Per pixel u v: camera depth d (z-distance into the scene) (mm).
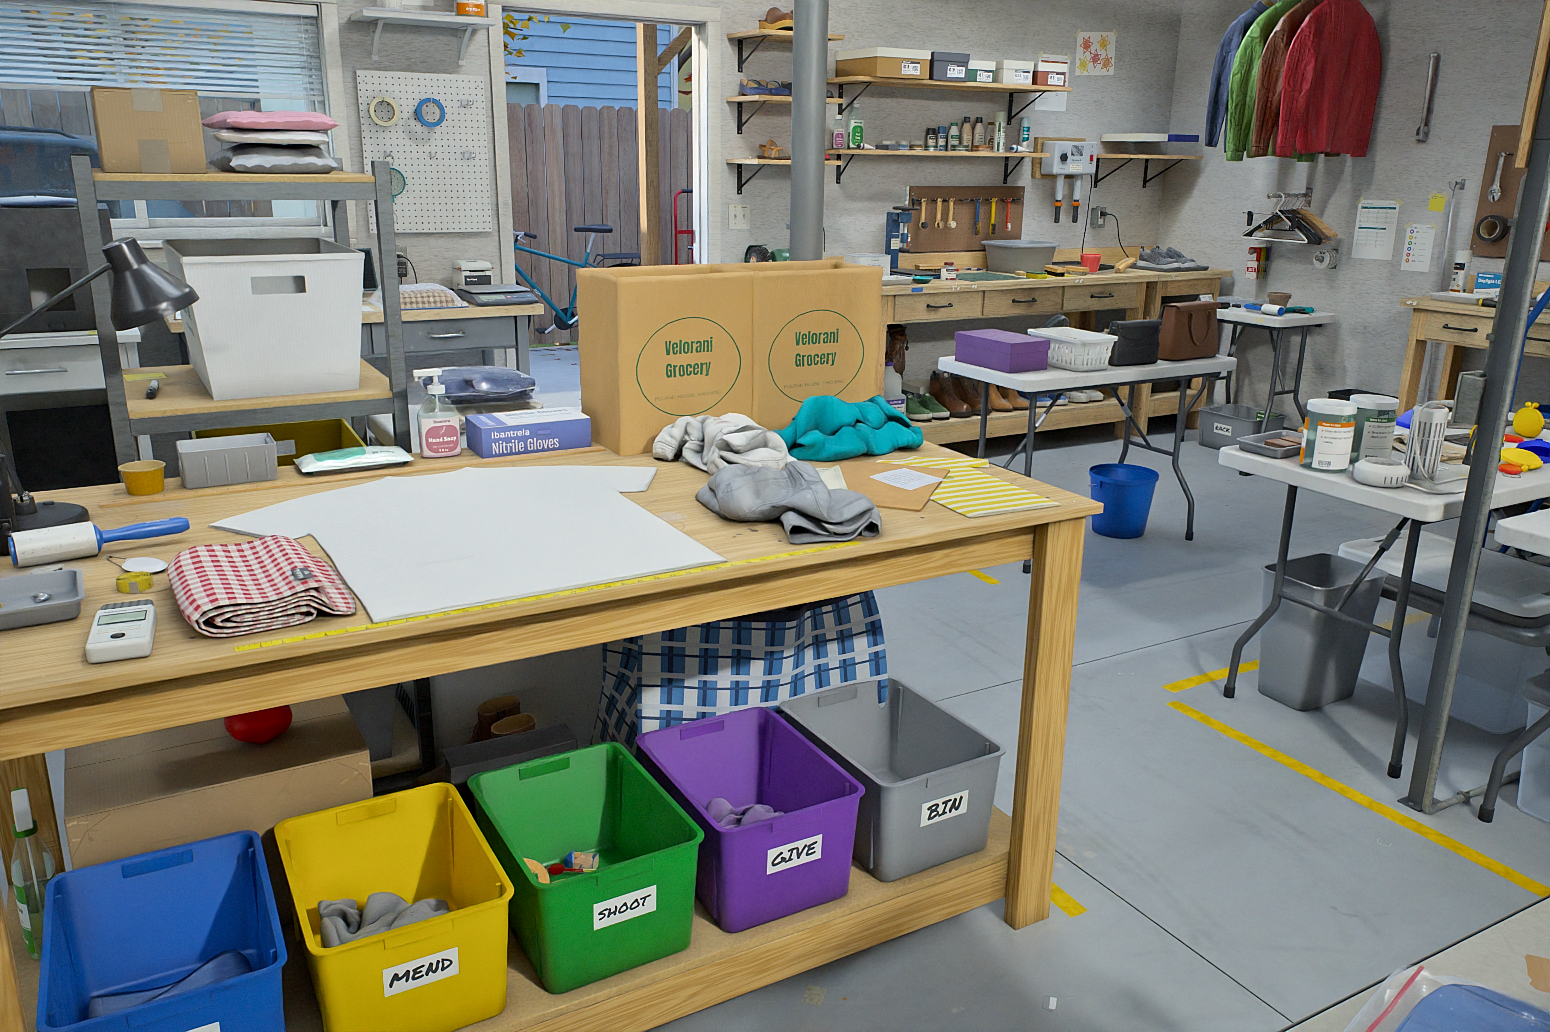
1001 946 2310
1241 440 3125
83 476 4443
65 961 1788
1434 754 2747
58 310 4272
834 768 2208
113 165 2173
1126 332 4358
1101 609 4044
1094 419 6333
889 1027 2091
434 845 2143
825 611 2492
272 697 1541
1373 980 2236
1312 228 5965
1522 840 2709
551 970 1903
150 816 1923
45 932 1716
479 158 4929
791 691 2473
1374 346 5901
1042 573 2144
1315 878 2549
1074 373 4232
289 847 1965
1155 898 2469
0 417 4348
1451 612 2706
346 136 4664
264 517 1961
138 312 1861
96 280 2140
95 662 1409
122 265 1864
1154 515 5124
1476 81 5318
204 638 1490
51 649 1451
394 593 1638
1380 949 2325
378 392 2445
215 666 1438
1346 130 5660
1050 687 2223
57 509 1933
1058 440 6458
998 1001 2160
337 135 4647
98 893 1878
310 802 2050
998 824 2435
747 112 5499
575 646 1743
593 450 2440
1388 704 3373
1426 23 5478
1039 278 5866
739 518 1970
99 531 1772
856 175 5875
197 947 1970
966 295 5678
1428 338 5243
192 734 2127
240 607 1488
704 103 5408
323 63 4584
